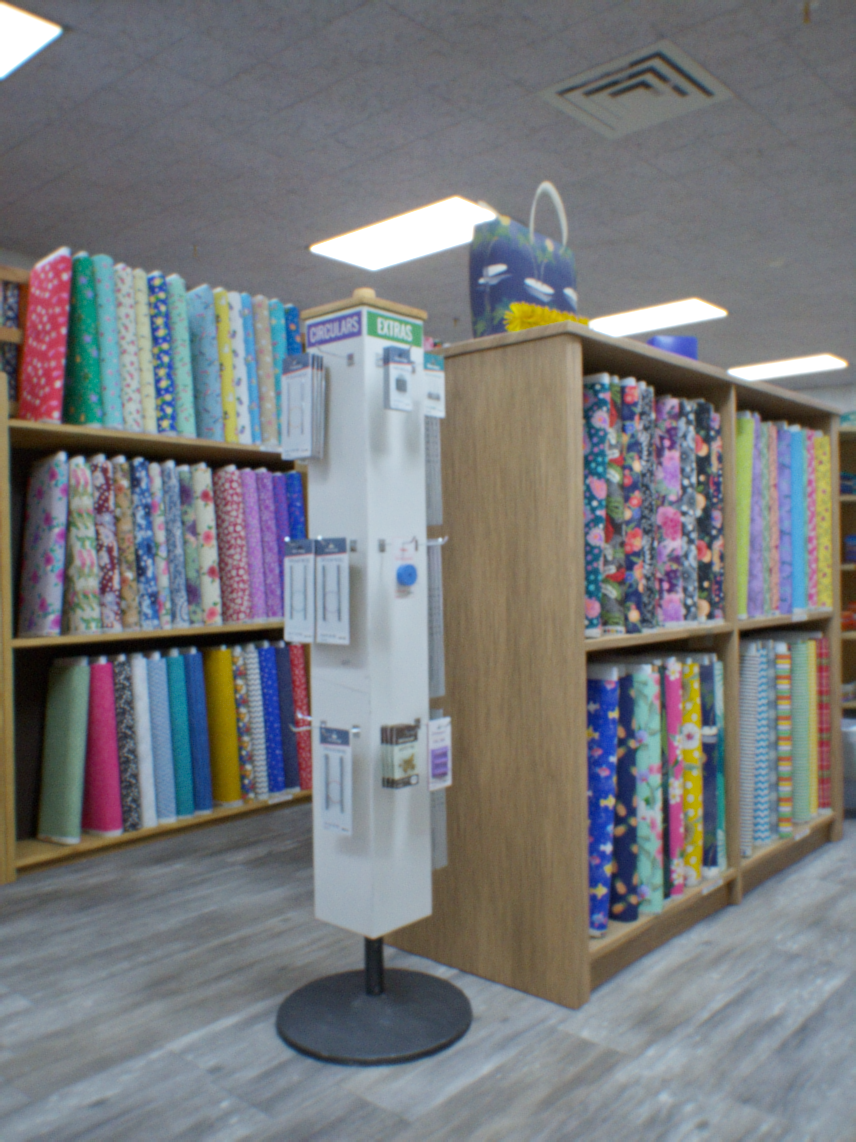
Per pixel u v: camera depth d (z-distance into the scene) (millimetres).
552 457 2001
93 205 5057
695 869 2433
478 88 3877
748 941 2331
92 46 3521
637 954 2227
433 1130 1571
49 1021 1971
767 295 6965
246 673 3604
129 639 3477
